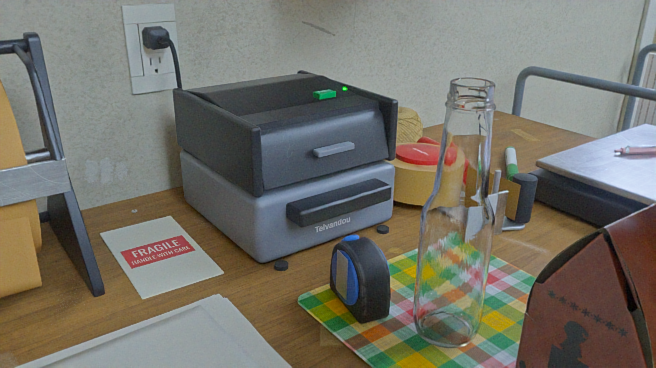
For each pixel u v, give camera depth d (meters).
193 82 0.822
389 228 0.729
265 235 0.618
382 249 0.679
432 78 1.110
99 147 0.772
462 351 0.509
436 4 1.053
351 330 0.535
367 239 0.559
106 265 0.641
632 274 0.256
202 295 0.589
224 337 0.477
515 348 0.514
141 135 0.802
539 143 1.039
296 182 0.646
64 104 0.728
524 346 0.316
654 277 0.264
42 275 0.621
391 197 0.719
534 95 1.330
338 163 0.655
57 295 0.587
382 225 0.725
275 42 0.879
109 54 0.741
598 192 0.734
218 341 0.472
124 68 0.758
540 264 0.651
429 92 1.118
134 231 0.711
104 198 0.800
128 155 0.800
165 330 0.485
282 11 0.869
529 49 1.262
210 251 0.672
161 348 0.463
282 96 0.689
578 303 0.281
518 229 0.724
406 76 1.067
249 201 0.613
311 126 0.635
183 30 0.788
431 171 0.743
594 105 1.506
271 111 0.647
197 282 0.611
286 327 0.542
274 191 0.623
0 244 0.516
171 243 0.683
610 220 0.711
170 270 0.629
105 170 0.788
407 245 0.689
